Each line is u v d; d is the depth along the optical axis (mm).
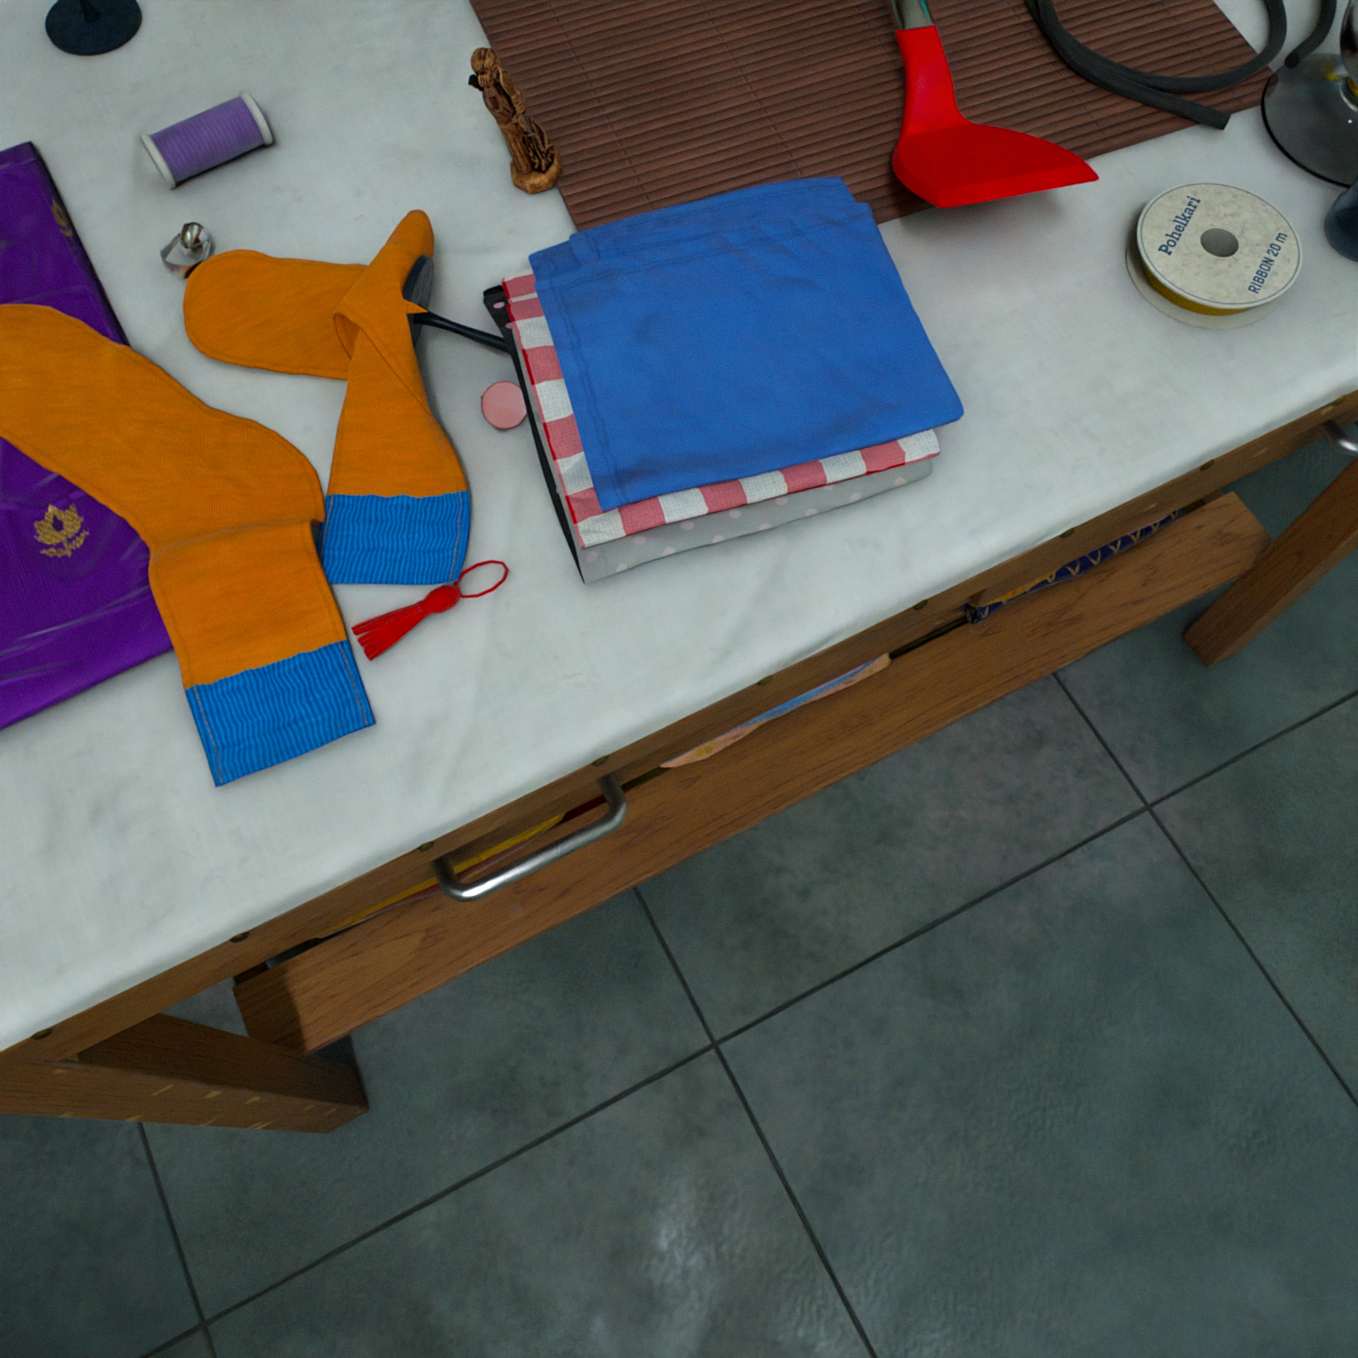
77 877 431
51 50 602
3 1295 1103
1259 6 614
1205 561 1201
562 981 1217
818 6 608
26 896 428
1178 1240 1120
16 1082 567
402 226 499
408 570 479
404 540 484
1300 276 542
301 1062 1002
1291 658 1361
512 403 502
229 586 460
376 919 1057
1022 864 1265
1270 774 1305
